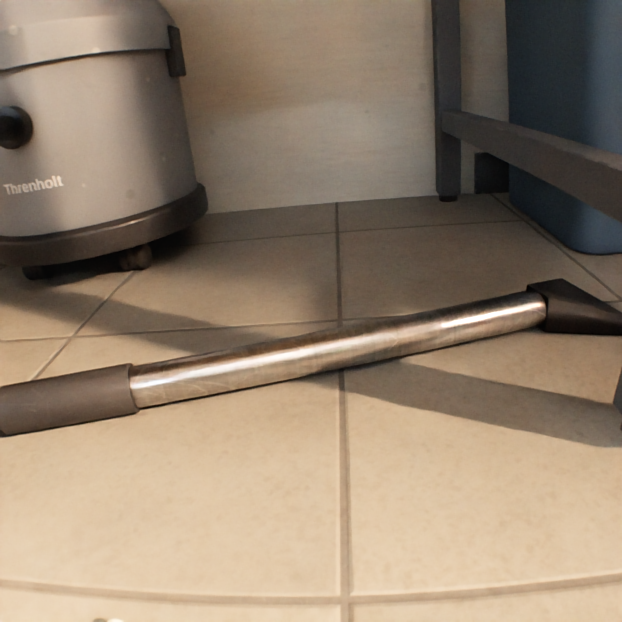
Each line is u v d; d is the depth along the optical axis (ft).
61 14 1.607
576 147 1.186
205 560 0.813
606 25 1.476
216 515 0.908
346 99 2.773
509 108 2.455
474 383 1.208
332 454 1.035
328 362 1.253
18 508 0.947
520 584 0.702
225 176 3.022
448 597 0.702
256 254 2.288
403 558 0.780
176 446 1.104
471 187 2.968
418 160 2.914
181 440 1.123
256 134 2.894
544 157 1.303
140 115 1.946
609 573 0.690
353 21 2.569
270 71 2.720
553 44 1.808
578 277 1.713
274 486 0.966
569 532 0.774
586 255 1.898
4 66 1.616
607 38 1.494
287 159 2.955
